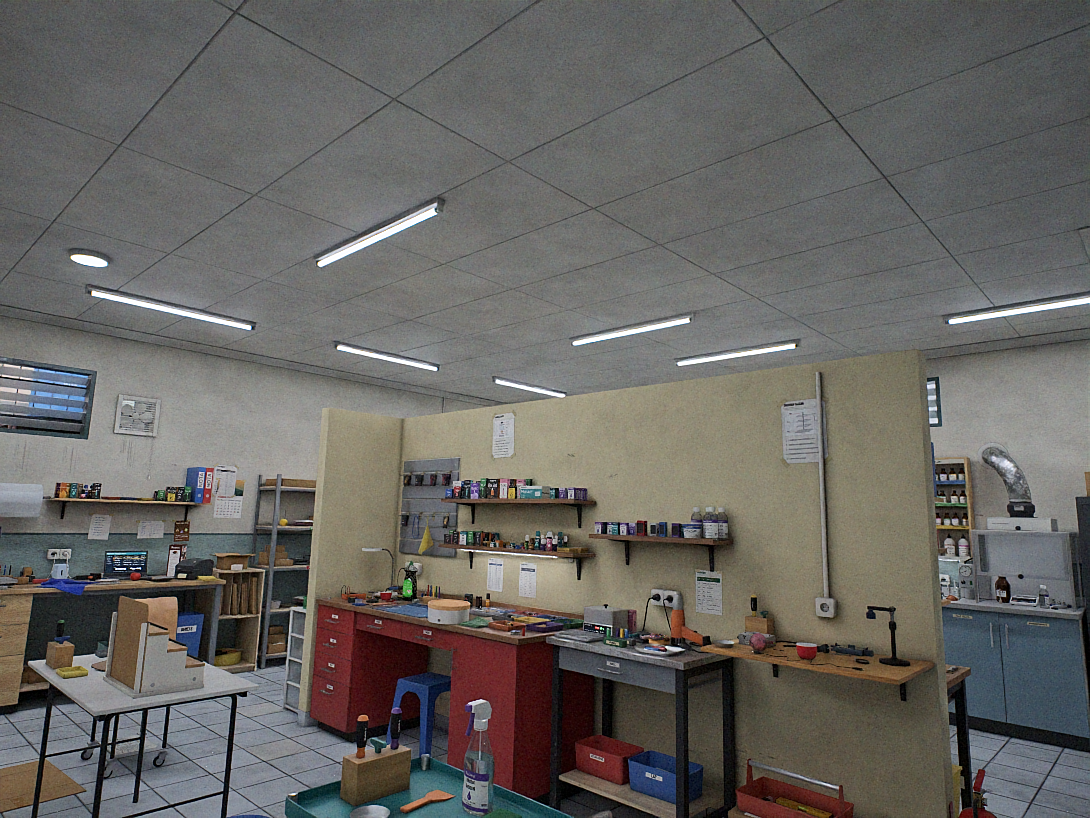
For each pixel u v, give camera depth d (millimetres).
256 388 6899
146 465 6103
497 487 4313
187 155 3038
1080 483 5177
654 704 3535
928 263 4040
